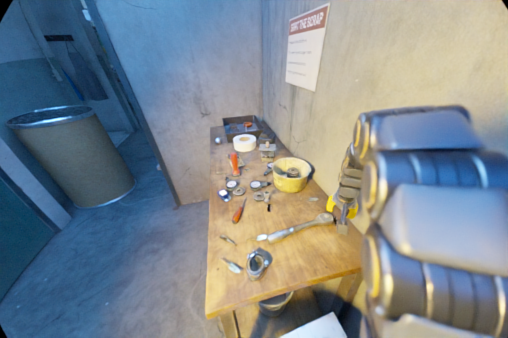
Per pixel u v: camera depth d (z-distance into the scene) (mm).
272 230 600
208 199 2007
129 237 1660
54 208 1742
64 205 2063
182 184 1819
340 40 561
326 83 648
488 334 89
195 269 1379
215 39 1269
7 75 1741
